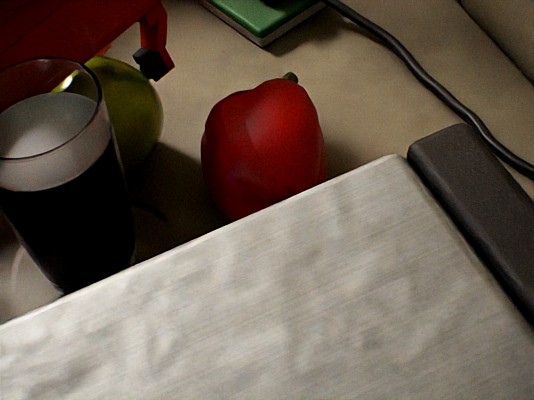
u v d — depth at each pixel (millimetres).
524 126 843
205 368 391
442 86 868
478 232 409
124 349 399
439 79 882
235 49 930
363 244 412
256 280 409
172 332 401
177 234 828
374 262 407
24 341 407
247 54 925
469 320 388
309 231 419
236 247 419
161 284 414
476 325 386
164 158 872
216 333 398
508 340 381
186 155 871
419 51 902
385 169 431
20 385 396
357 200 424
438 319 389
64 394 392
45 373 398
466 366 377
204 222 831
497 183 420
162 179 860
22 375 398
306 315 398
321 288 403
